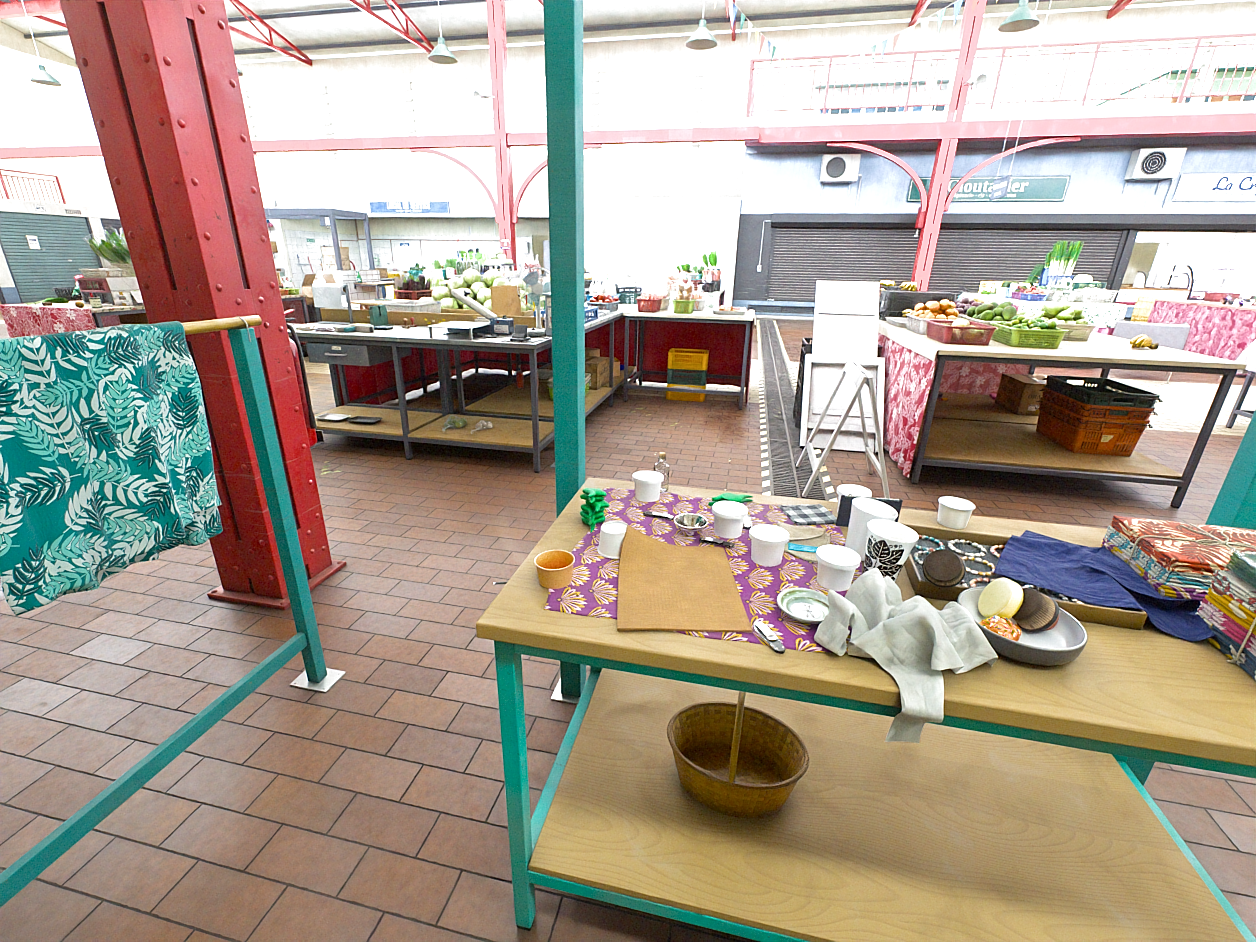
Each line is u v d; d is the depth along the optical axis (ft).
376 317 13.383
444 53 32.827
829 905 3.500
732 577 3.420
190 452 4.523
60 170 66.183
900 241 43.806
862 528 3.547
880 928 3.383
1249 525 4.053
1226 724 2.401
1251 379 16.419
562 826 3.956
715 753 4.542
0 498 3.329
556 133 4.160
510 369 18.433
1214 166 38.006
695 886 3.592
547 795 4.252
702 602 3.163
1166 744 2.361
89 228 48.247
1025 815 4.098
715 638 2.883
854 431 14.179
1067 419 12.601
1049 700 2.516
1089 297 26.552
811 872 3.687
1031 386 15.173
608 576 3.432
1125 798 4.244
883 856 3.795
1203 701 2.527
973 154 40.672
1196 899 3.571
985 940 3.333
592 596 3.224
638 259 47.201
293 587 5.749
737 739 3.810
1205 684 2.631
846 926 3.390
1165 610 3.186
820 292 15.504
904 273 44.506
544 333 12.501
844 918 3.432
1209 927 3.420
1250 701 2.532
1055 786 4.331
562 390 4.859
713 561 3.598
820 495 11.511
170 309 6.346
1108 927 3.410
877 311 15.079
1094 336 13.706
